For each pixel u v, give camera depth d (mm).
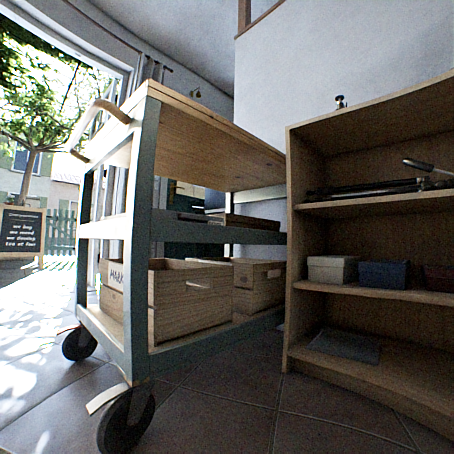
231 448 427
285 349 738
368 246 891
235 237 651
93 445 426
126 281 433
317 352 707
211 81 2829
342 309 936
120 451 401
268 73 1362
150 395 459
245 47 1528
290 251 767
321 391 614
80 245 774
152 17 1900
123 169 1863
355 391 603
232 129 662
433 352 673
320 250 965
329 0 1104
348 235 954
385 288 603
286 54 1275
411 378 538
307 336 852
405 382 522
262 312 846
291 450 425
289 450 425
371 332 842
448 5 788
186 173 1035
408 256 783
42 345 810
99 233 587
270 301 892
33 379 615
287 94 1254
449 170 718
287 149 807
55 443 433
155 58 2253
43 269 2768
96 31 1807
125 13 1864
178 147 746
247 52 1509
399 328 776
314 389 625
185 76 2557
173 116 551
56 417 489
